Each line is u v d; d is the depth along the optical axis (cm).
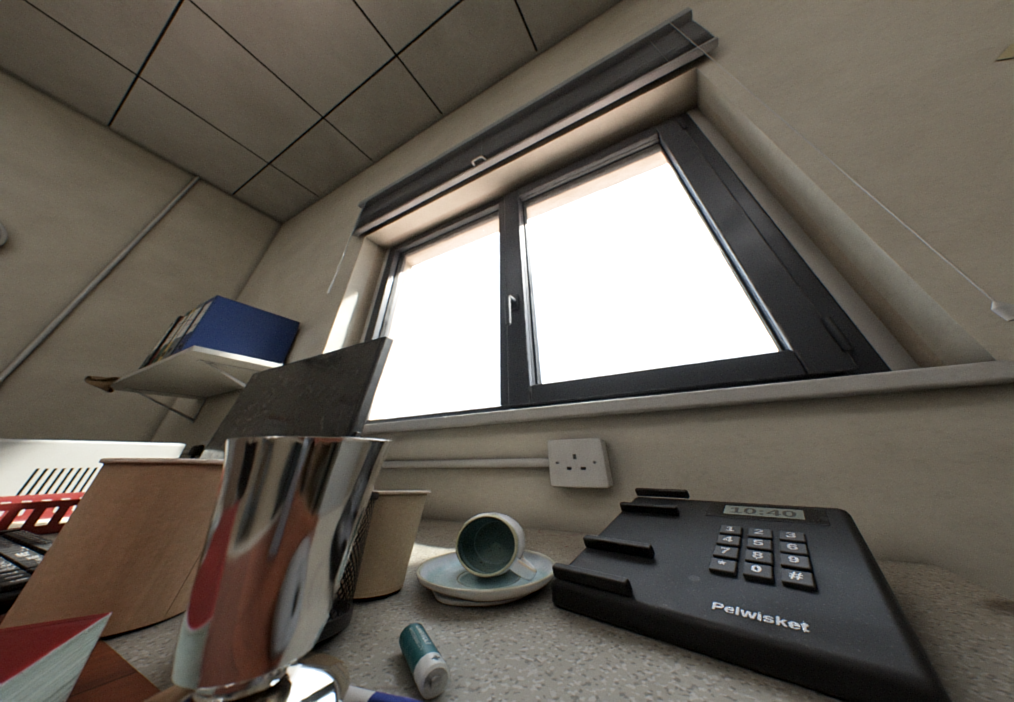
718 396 43.5
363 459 11.8
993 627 18.9
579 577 22.3
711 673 15.3
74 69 154.6
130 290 168.8
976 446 32.2
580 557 26.0
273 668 8.6
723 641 16.3
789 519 26.6
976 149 44.7
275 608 8.9
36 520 49.7
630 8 125.9
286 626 9.0
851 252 51.1
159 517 22.1
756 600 18.1
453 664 16.3
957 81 50.5
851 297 53.5
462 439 64.2
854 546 21.6
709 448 43.2
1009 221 39.3
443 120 176.5
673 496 35.7
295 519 9.8
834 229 53.2
